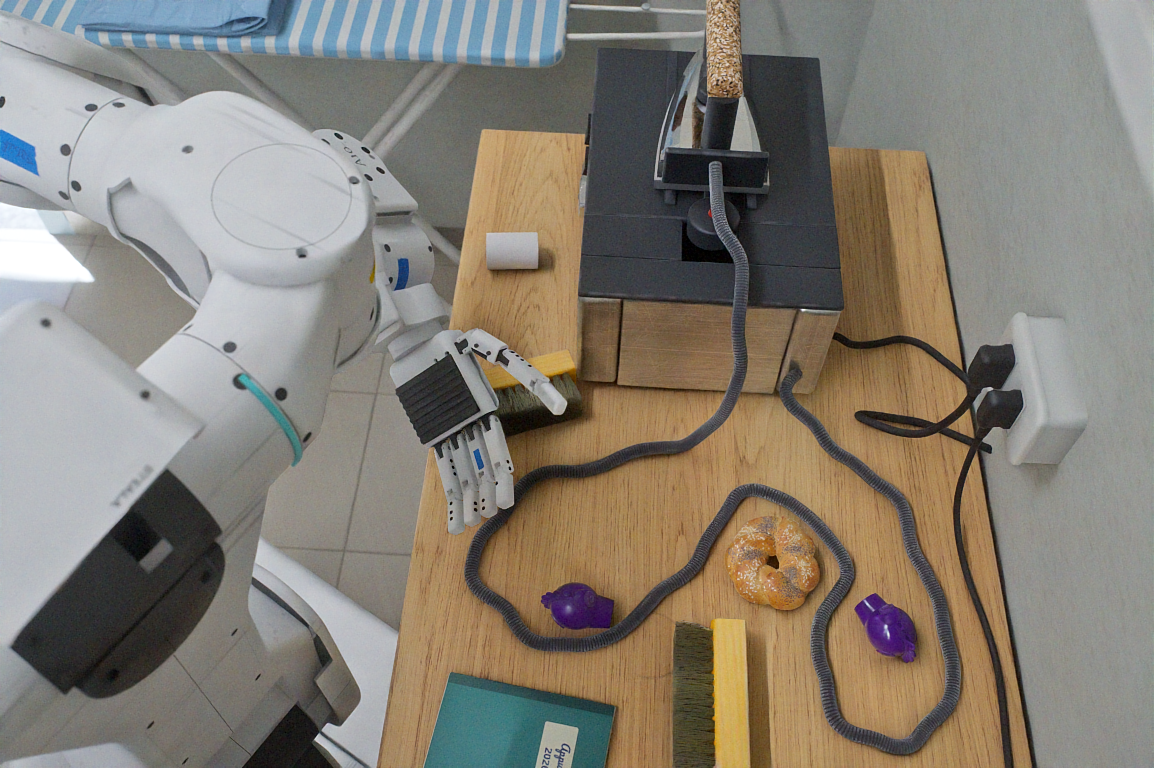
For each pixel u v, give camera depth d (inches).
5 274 88.01
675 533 41.06
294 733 37.47
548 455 42.99
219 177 25.38
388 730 36.72
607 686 37.65
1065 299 36.75
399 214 38.58
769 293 39.82
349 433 79.55
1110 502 32.67
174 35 52.84
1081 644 34.06
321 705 38.21
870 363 45.70
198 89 77.07
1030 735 37.58
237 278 24.99
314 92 76.61
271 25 52.70
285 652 32.67
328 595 56.40
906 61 59.33
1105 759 32.06
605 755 35.93
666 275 40.28
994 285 43.66
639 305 40.15
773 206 42.35
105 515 18.20
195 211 24.84
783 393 42.12
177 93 61.75
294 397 24.38
